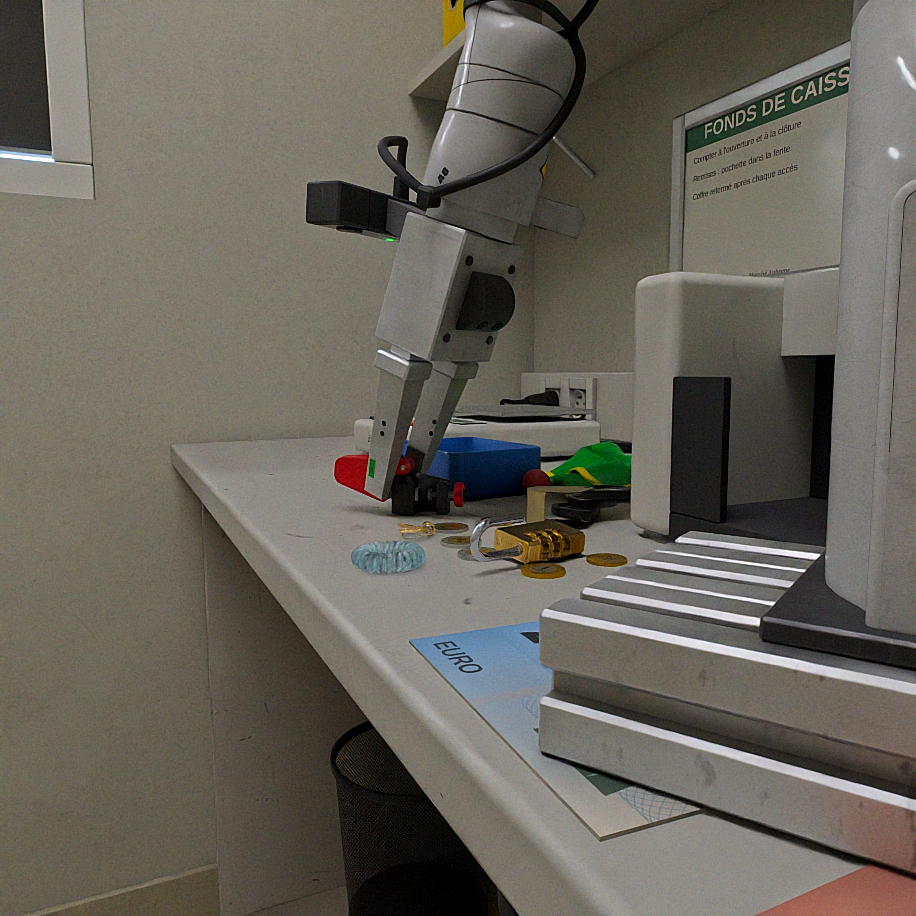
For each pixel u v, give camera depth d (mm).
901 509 159
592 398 1128
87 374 1047
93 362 1049
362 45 1163
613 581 223
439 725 224
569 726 195
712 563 243
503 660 268
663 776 181
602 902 150
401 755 251
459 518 531
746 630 180
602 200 1143
